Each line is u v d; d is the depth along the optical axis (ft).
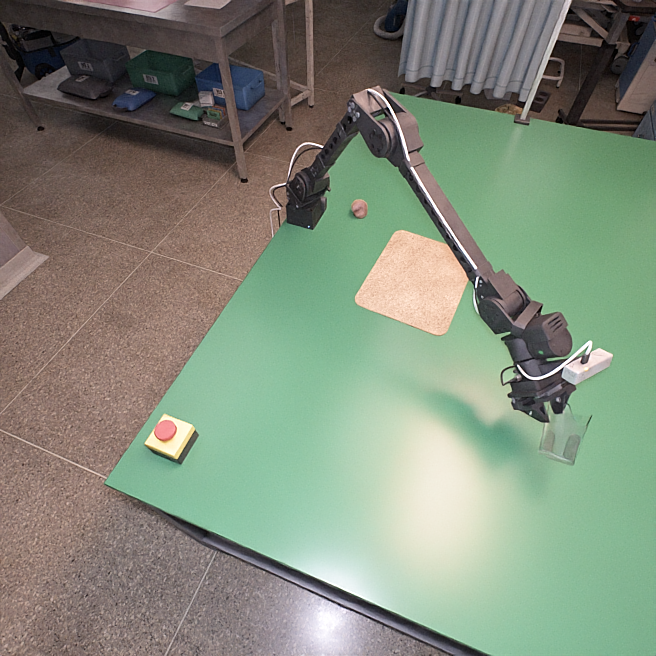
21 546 4.741
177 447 2.616
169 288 7.114
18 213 8.234
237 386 3.079
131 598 4.462
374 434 2.872
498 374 3.174
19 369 6.121
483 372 3.183
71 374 6.085
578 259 3.943
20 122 10.311
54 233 7.900
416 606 2.284
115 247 7.697
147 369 6.155
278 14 8.345
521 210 4.373
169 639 4.258
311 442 2.831
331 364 3.205
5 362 6.189
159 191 8.729
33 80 11.681
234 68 9.317
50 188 8.733
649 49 9.966
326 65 12.573
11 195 8.572
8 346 6.359
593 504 2.618
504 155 4.998
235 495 2.618
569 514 2.581
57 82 9.710
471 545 2.469
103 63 9.424
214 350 3.265
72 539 4.792
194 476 2.684
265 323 3.432
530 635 2.215
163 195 8.650
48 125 10.246
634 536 2.512
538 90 11.284
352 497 2.621
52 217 8.177
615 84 12.098
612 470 2.749
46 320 6.666
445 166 4.839
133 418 5.690
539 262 3.911
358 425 2.910
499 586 2.346
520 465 2.759
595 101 11.446
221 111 8.583
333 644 4.254
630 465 2.770
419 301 3.589
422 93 10.844
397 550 2.447
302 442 2.830
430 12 8.835
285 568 4.012
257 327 3.406
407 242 4.036
